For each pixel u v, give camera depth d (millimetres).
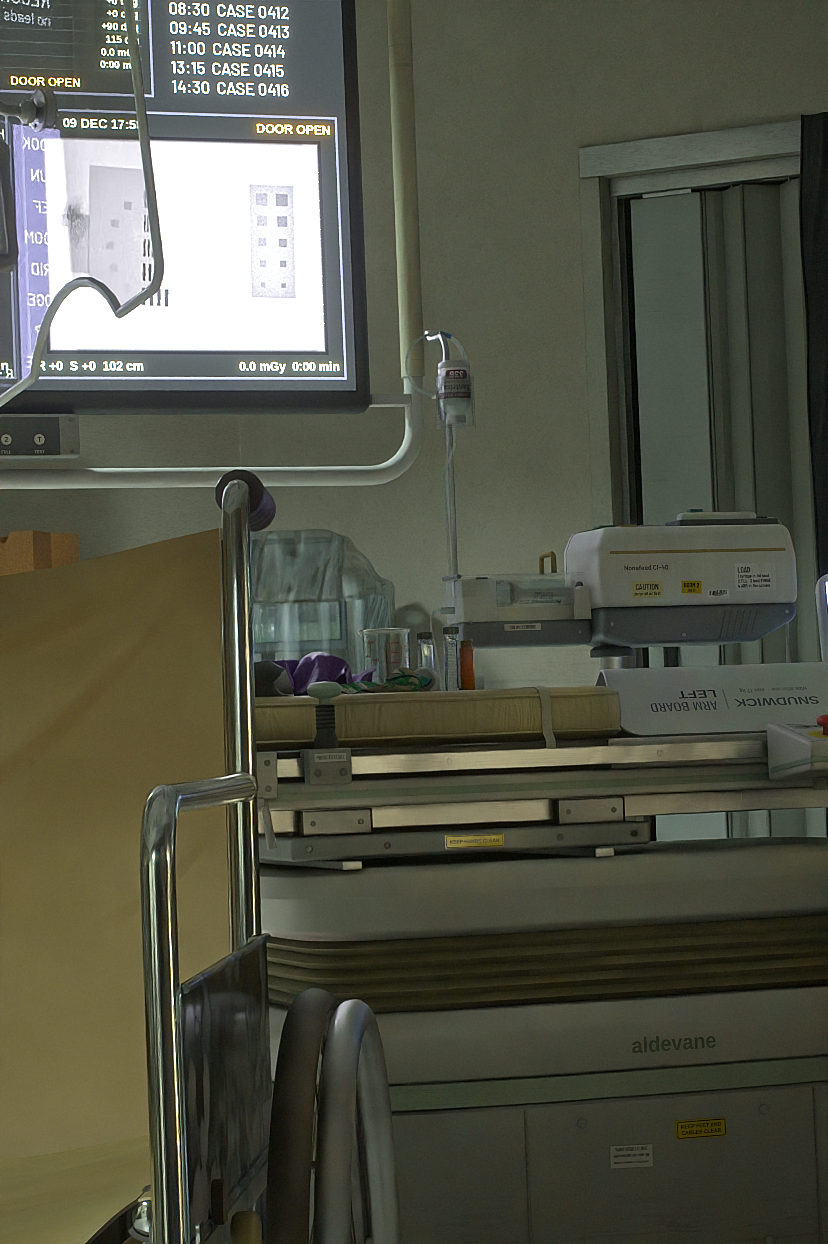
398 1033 4356
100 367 5348
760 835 7830
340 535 8285
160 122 5402
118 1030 2455
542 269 8043
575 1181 4391
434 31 8187
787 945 4560
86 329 5343
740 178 7858
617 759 4422
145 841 1969
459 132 8151
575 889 4424
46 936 2469
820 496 6878
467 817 4460
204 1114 2051
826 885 4554
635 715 4672
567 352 8009
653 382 7971
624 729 4649
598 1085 4409
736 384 7893
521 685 8051
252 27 5465
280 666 4402
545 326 8037
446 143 8167
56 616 2480
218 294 5422
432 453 8171
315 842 4337
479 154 8125
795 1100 4502
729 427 7922
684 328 7936
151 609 2476
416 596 8185
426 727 4404
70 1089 2457
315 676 4575
